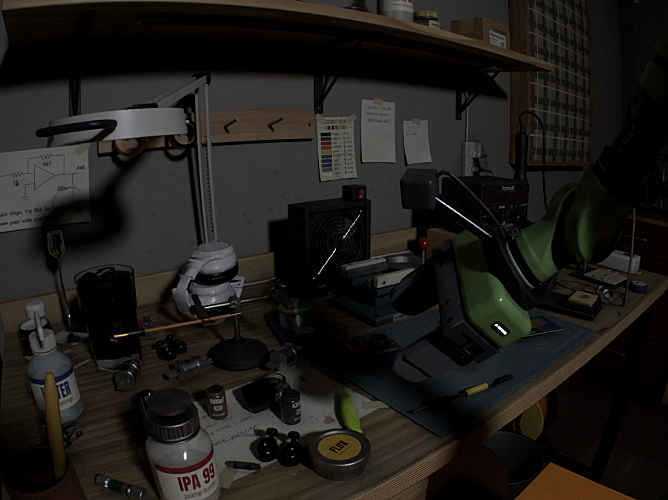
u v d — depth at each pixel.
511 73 1.350
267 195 0.955
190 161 0.840
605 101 1.853
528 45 1.279
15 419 0.437
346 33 0.767
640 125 0.246
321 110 0.978
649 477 1.259
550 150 1.480
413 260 1.056
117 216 0.778
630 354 1.020
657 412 1.631
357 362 0.618
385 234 1.136
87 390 0.523
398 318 0.759
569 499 0.494
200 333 0.709
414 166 1.184
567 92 1.487
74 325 0.716
